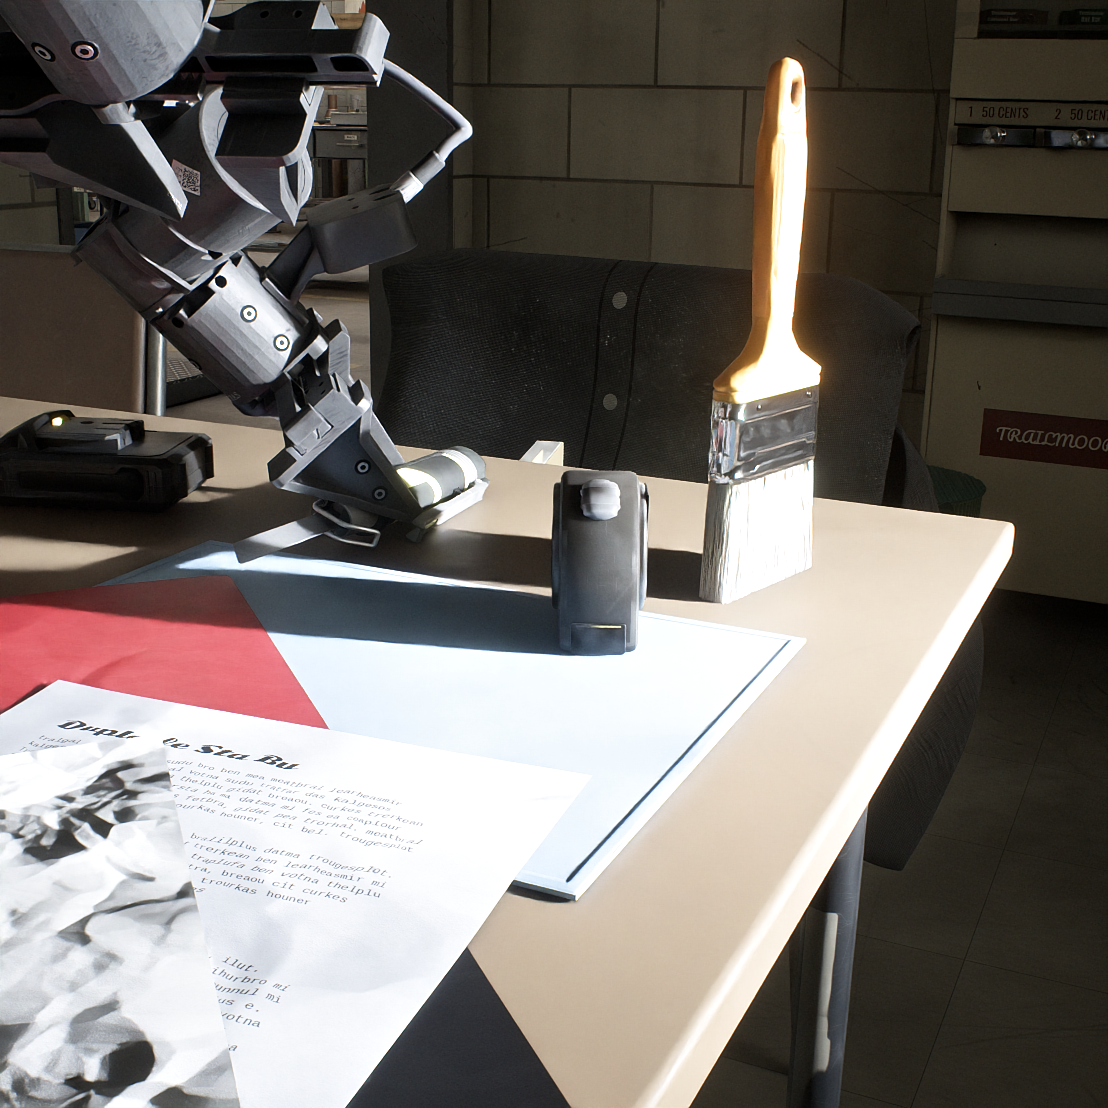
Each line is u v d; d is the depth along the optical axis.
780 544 0.685
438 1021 0.350
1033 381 2.653
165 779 0.467
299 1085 0.324
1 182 2.102
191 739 0.498
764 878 0.421
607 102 3.197
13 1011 0.346
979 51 2.536
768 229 0.632
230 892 0.404
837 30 2.950
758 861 0.431
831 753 0.505
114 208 0.653
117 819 0.441
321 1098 0.320
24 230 2.156
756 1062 1.527
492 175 3.359
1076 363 2.613
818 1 2.952
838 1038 0.848
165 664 0.566
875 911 1.826
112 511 0.791
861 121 2.977
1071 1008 1.627
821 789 0.478
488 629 0.614
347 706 0.532
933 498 1.279
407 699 0.539
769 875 0.423
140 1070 0.325
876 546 0.752
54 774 0.469
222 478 0.866
